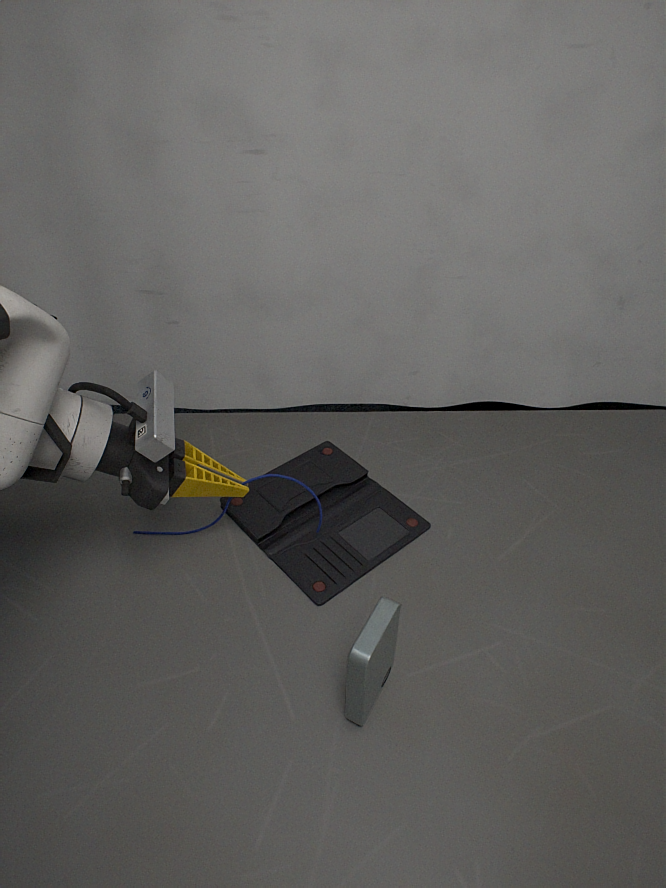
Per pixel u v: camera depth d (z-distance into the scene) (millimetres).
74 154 678
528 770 518
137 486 575
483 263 764
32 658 593
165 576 668
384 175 701
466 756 526
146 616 629
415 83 641
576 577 670
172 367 852
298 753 527
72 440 536
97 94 639
